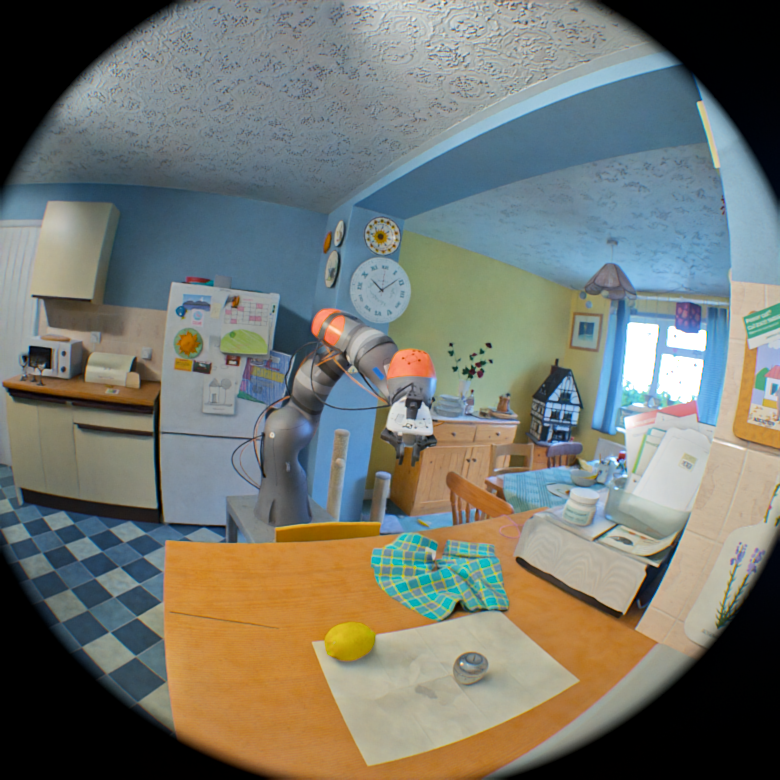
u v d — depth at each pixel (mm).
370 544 975
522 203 2084
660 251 2117
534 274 3928
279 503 1334
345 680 470
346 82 1122
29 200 1741
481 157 1485
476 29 729
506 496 1908
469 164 1583
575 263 3113
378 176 2067
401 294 2719
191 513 2221
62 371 1883
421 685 474
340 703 413
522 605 727
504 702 423
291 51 916
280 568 784
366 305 2615
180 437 2145
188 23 666
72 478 1789
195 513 2235
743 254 471
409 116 1344
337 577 793
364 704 418
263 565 779
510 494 1886
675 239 1814
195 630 501
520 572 879
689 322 2591
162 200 2352
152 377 2531
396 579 799
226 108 1298
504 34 722
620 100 778
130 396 1971
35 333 1993
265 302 2284
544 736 326
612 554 676
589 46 648
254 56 928
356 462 2775
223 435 2274
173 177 2143
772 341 404
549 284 4059
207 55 877
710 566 462
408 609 703
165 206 2373
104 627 1056
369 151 1742
